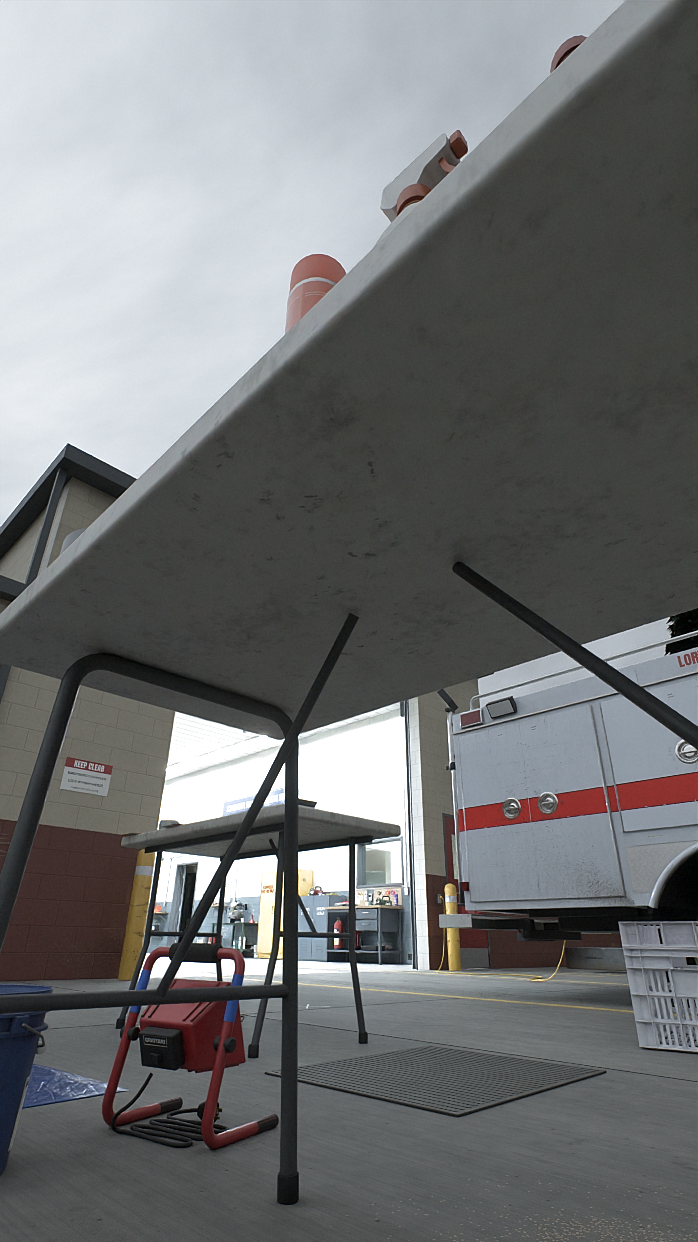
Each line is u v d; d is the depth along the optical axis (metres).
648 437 0.508
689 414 0.486
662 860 3.661
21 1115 1.222
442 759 9.996
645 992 2.205
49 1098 1.347
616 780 3.997
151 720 6.549
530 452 0.526
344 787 12.910
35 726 5.696
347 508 0.597
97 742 6.060
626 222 0.358
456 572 0.667
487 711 4.921
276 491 0.576
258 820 2.158
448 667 0.937
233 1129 1.086
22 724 5.621
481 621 0.802
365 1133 1.143
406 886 10.924
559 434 0.507
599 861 3.906
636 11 0.292
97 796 5.891
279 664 0.936
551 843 4.169
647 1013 2.179
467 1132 1.160
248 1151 1.035
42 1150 1.023
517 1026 2.688
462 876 4.650
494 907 4.326
